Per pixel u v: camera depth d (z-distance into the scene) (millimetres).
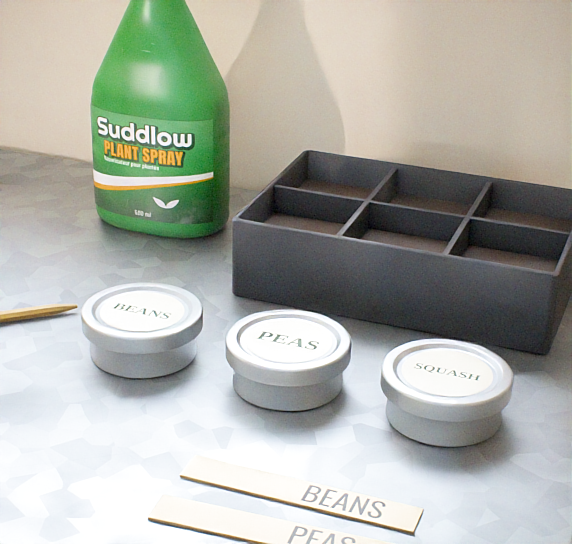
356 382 585
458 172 710
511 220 692
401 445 538
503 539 481
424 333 630
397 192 727
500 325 613
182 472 514
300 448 535
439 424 533
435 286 617
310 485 508
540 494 508
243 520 486
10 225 741
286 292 649
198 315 590
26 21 846
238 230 644
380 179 728
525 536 483
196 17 800
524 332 610
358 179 733
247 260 650
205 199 715
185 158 702
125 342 571
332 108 792
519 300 603
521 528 488
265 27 786
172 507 493
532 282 597
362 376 591
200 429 546
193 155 701
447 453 534
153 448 532
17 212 759
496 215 698
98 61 839
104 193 731
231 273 688
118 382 581
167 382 582
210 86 694
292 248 637
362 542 475
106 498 500
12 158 841
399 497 504
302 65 787
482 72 747
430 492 508
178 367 589
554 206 696
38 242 720
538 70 735
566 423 557
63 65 850
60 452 528
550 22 721
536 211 701
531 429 552
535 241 648
